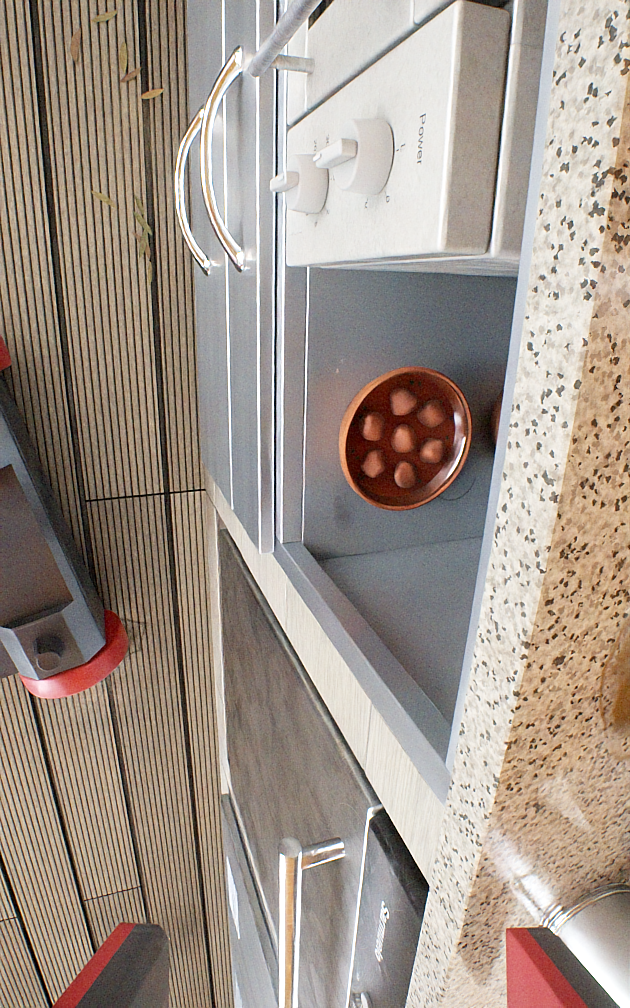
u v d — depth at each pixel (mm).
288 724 637
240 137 529
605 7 141
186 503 1096
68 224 866
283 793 699
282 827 726
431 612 536
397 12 279
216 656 1192
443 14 244
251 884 1043
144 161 868
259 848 912
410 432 578
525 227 219
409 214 294
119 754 1285
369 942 444
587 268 161
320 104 398
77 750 1215
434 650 478
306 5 291
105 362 959
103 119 829
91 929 1432
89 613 914
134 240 905
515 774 233
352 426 570
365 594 566
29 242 857
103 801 1287
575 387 171
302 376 554
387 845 399
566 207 165
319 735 529
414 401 564
